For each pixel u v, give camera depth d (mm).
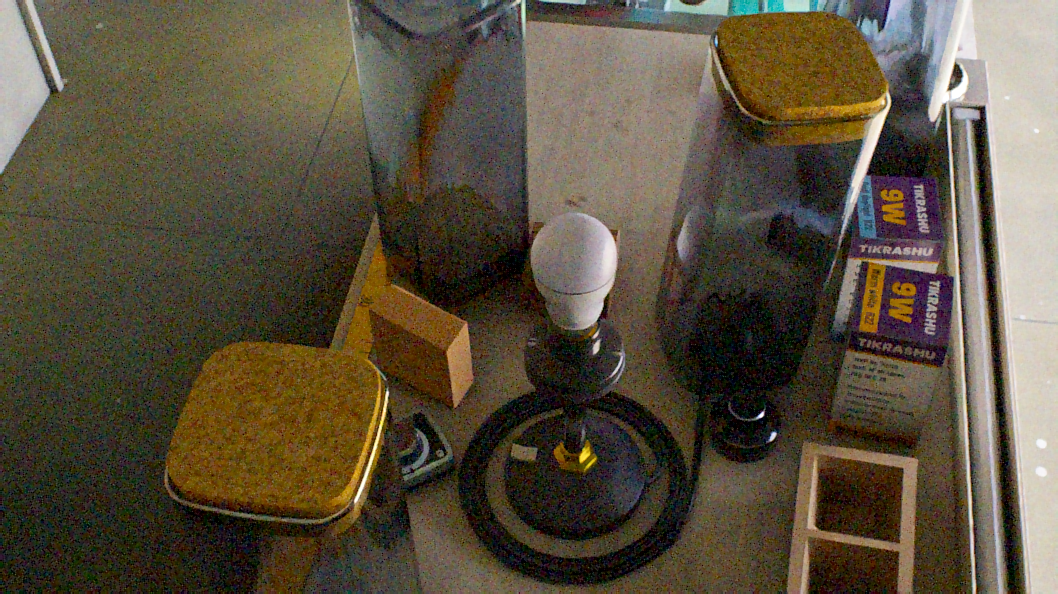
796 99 784
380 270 1076
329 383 661
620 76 1229
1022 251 2286
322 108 2579
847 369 906
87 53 2713
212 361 672
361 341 1028
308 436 641
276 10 2789
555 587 887
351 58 2677
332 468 628
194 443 639
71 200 2431
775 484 935
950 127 1139
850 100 788
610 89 1218
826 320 1032
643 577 890
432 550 908
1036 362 2127
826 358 1007
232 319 2233
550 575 888
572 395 816
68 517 1985
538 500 911
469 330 1035
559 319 786
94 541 1957
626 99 1208
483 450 961
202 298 2265
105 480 2027
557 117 1194
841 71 806
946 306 885
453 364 952
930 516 914
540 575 889
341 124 2547
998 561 852
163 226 2381
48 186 2458
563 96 1213
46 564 1933
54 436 2084
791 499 927
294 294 2266
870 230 932
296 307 2246
